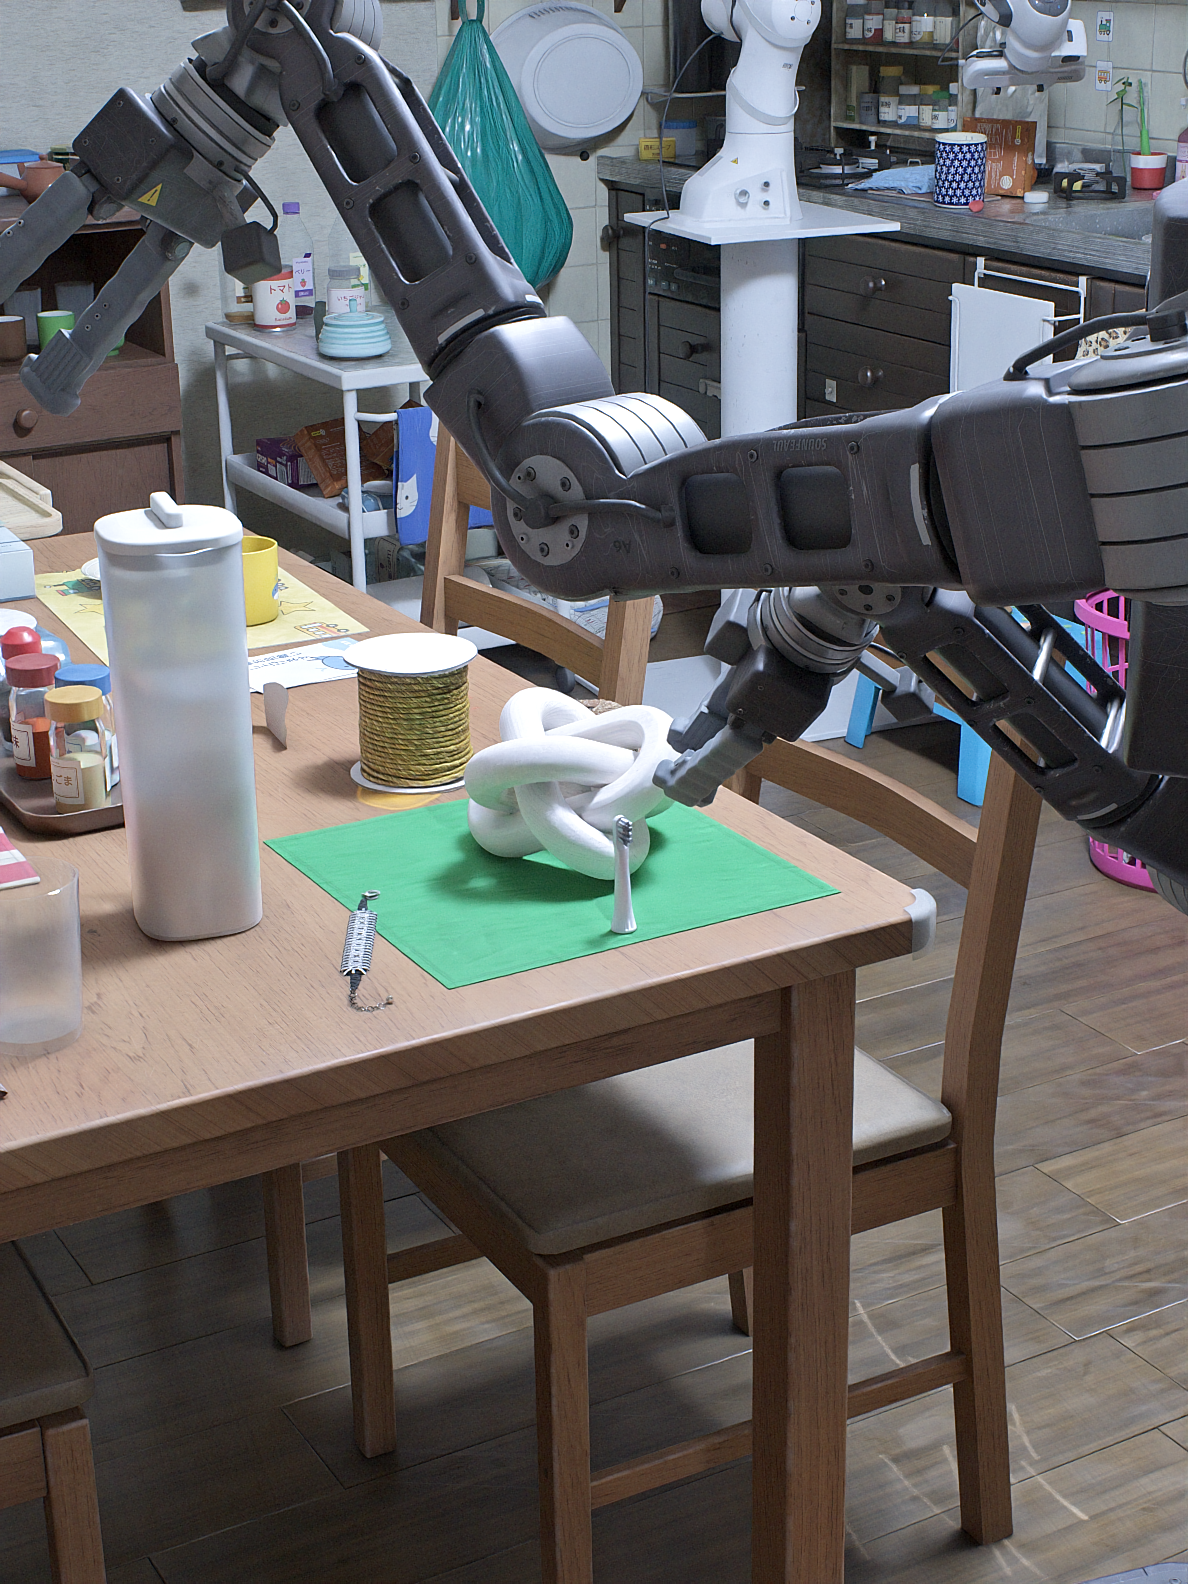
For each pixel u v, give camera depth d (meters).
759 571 1.141
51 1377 1.651
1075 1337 2.455
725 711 1.540
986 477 1.034
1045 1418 2.326
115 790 1.931
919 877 3.592
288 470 4.490
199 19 4.694
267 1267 2.608
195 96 1.290
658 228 4.062
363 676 1.922
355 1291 2.226
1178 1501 2.204
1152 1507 2.196
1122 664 3.421
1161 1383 2.377
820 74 5.241
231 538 1.583
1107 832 1.414
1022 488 1.024
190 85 1.292
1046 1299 2.521
